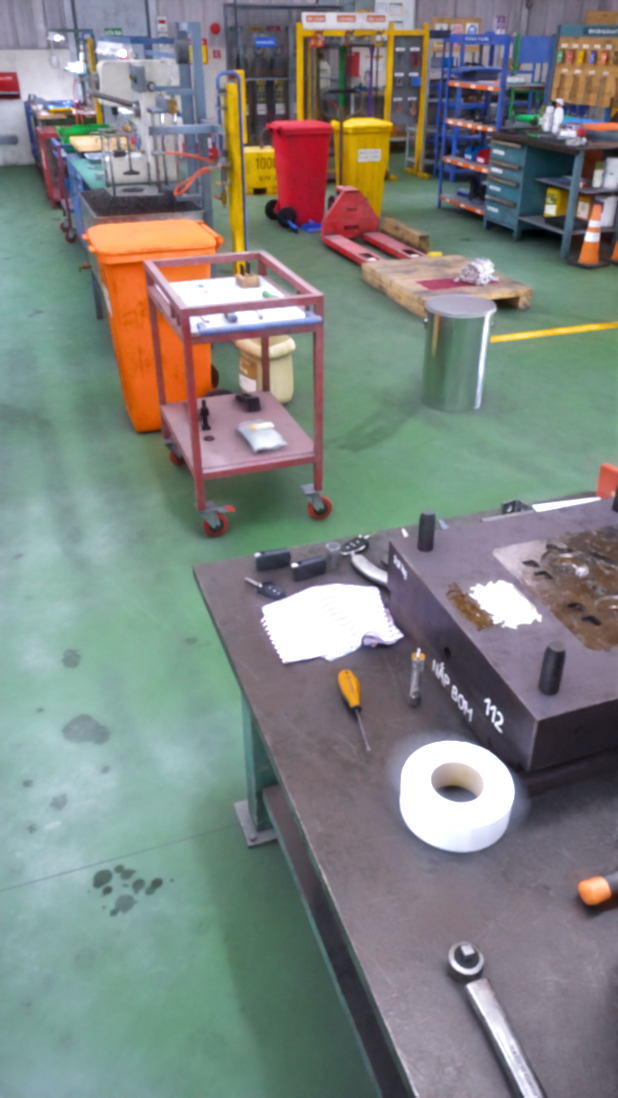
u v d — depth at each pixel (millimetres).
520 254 7226
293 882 1922
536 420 4177
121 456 3831
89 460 3796
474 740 1313
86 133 7257
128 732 2331
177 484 3596
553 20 13558
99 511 3396
